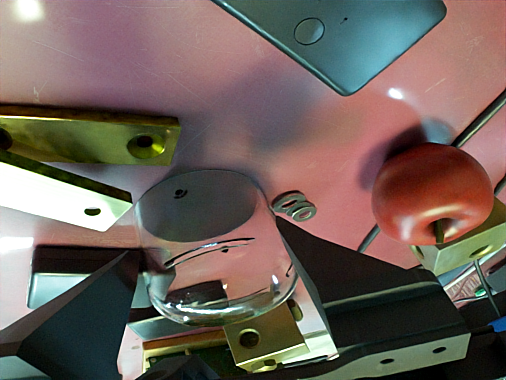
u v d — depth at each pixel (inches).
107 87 5.31
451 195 6.77
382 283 3.30
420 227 7.36
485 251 10.90
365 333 3.15
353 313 3.37
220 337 15.41
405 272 3.33
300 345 12.05
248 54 5.48
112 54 4.91
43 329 4.37
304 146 7.52
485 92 7.55
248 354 12.23
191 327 12.11
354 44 4.81
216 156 7.11
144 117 5.81
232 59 5.48
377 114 7.29
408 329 3.05
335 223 10.54
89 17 4.41
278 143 7.26
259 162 7.57
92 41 4.68
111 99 5.49
